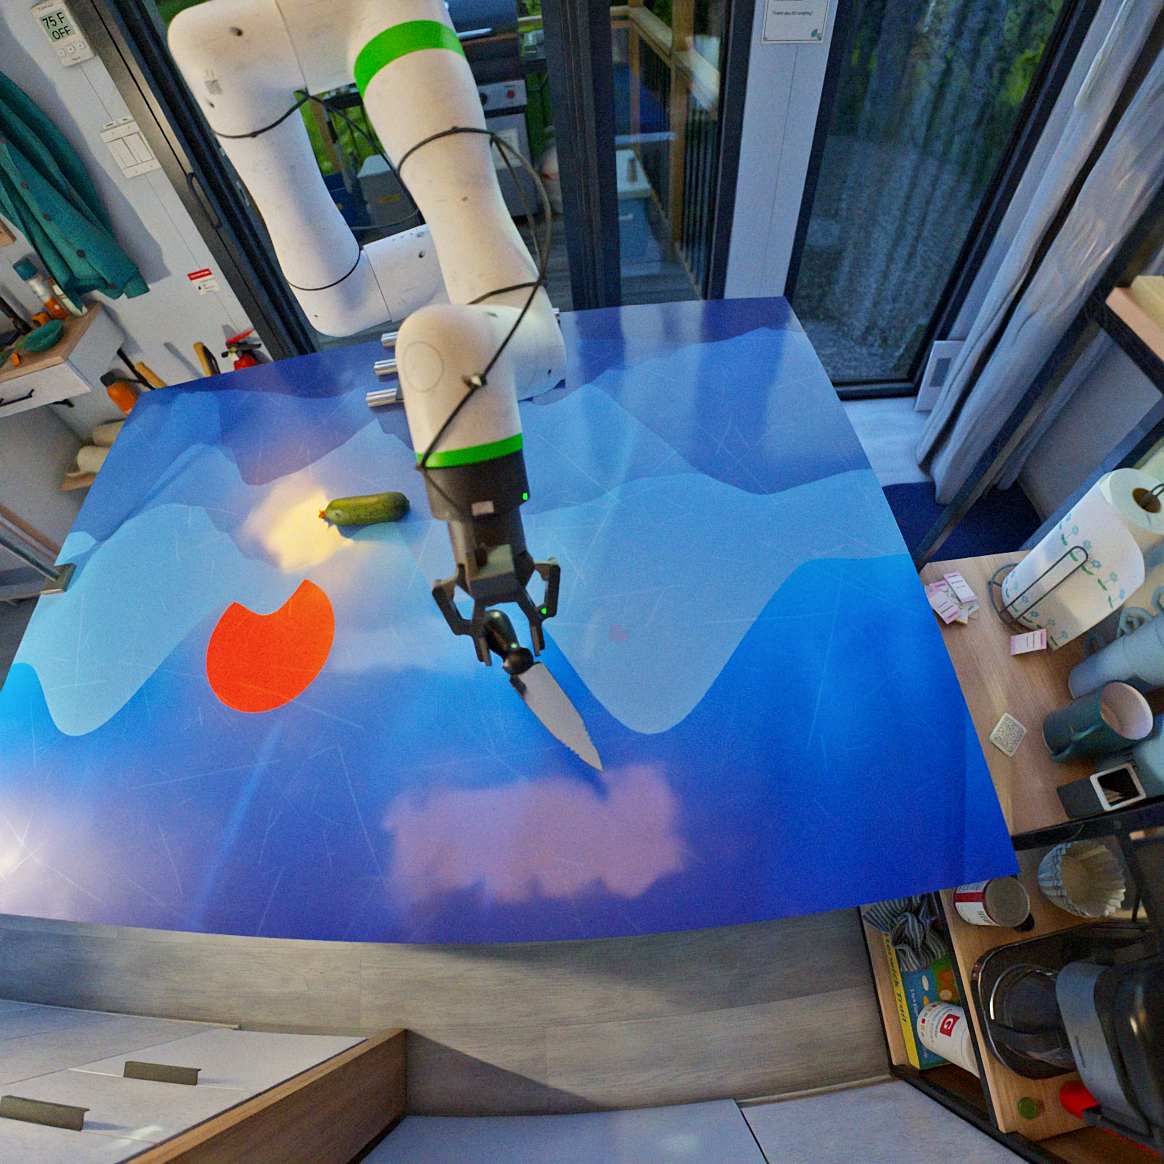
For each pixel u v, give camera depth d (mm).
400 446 963
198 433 1058
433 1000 1174
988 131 3587
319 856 627
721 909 564
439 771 672
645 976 1170
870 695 667
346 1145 800
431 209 536
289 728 715
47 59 875
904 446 1887
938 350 1783
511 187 2682
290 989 1197
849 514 807
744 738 659
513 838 625
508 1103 1051
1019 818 683
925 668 676
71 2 773
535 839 622
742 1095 1020
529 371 539
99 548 925
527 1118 1012
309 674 754
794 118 1171
